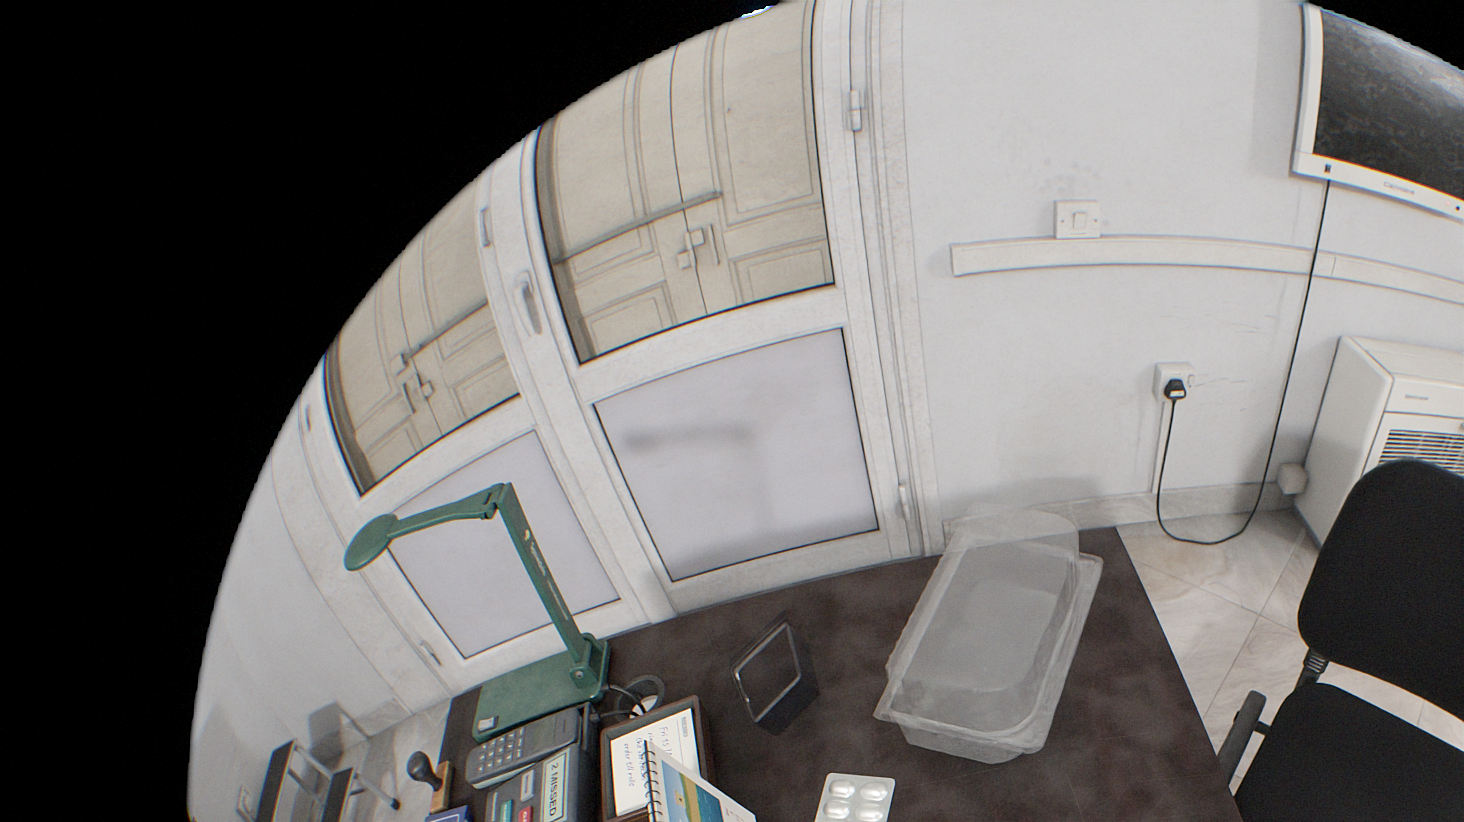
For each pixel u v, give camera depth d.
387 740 1.557
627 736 0.640
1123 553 0.777
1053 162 0.940
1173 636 1.688
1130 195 1.031
